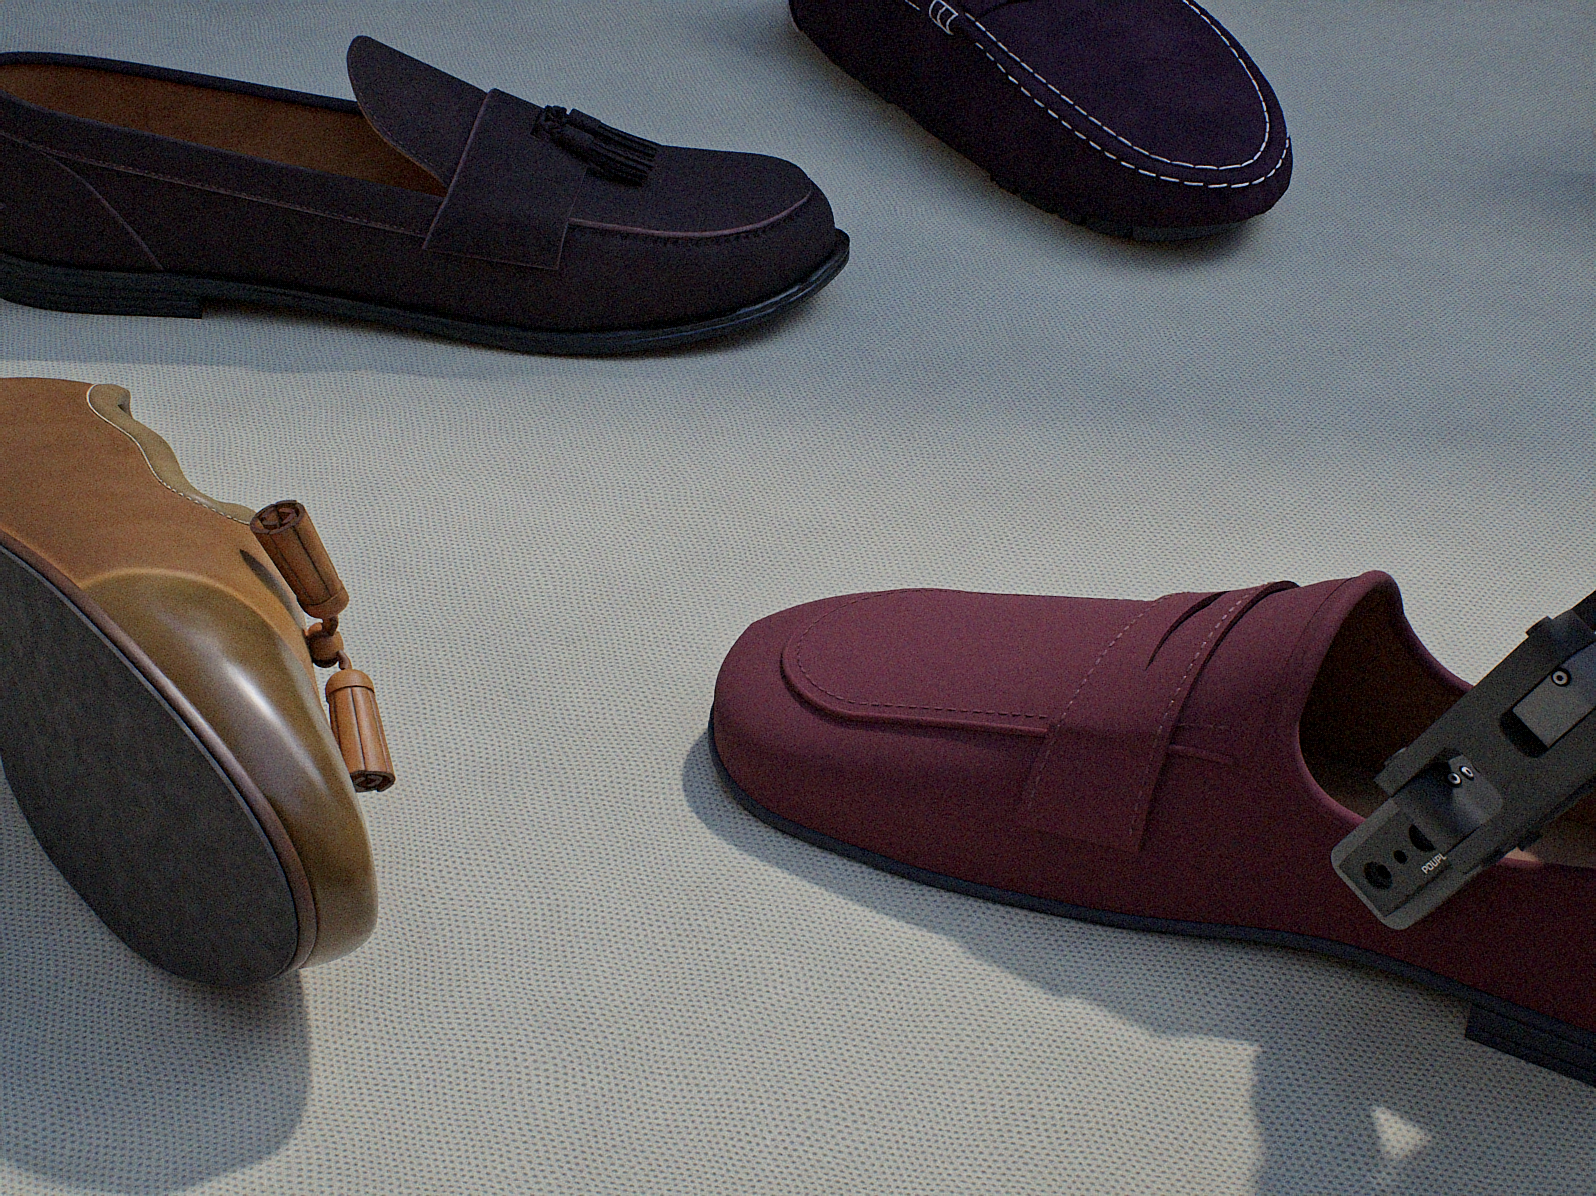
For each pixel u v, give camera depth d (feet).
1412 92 3.354
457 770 2.057
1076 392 2.624
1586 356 2.704
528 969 1.851
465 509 2.411
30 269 2.739
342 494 2.433
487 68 3.399
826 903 1.918
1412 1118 1.729
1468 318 2.780
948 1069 1.765
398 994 1.827
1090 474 2.479
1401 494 2.451
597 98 3.310
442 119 2.647
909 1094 1.744
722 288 2.653
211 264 2.718
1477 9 3.632
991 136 2.988
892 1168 1.685
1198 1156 1.696
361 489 2.441
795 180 2.738
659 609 2.265
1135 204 2.838
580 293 2.646
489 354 2.686
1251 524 2.400
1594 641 1.483
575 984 1.837
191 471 2.468
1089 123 2.877
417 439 2.527
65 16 3.556
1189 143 2.831
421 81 2.665
